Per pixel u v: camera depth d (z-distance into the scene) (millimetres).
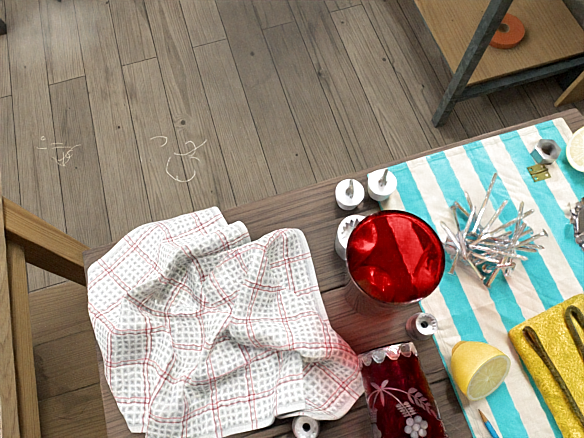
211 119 1795
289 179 1690
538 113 1769
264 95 1830
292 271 545
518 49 1642
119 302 526
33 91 1866
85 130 1791
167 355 482
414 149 1724
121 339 482
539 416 482
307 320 501
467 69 1420
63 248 1012
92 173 1720
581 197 572
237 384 499
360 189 553
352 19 1964
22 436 718
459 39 1664
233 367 488
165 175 1709
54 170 1728
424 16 1718
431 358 507
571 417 465
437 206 573
